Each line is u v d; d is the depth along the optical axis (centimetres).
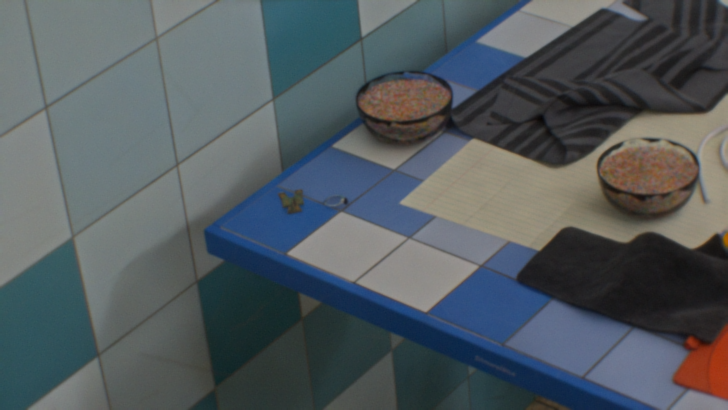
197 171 193.1
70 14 171.3
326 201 184.2
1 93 167.4
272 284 209.7
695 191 180.3
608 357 160.8
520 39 207.6
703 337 160.3
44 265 179.0
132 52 179.6
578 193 181.7
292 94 201.8
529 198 181.7
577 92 191.7
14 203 173.1
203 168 193.7
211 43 188.5
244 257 180.0
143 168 186.2
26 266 177.1
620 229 176.2
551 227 177.4
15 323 178.2
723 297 165.0
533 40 207.2
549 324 165.3
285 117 202.1
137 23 178.9
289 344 215.9
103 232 184.4
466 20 224.2
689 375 157.4
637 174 177.0
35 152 173.3
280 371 216.2
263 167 201.7
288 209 183.4
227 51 190.9
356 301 172.0
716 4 210.4
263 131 199.8
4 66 166.6
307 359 219.8
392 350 234.2
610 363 160.1
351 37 207.0
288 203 184.3
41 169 174.6
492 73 202.0
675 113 192.3
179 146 189.6
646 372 158.7
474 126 192.9
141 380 196.4
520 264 173.0
